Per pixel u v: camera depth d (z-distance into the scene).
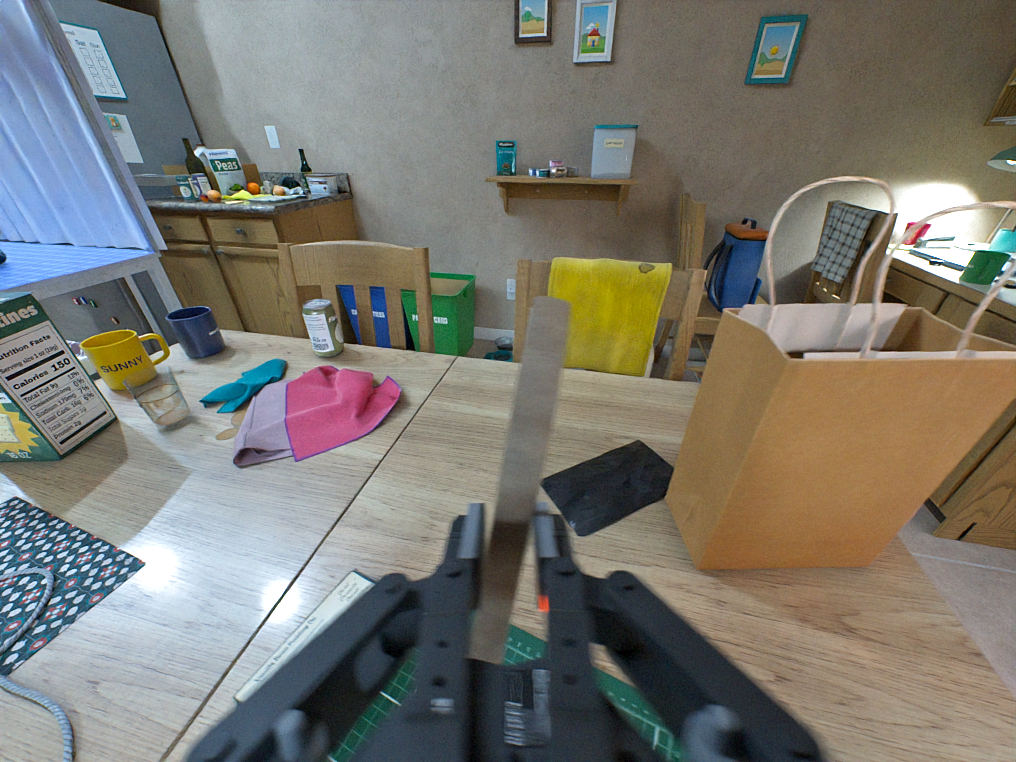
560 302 0.176
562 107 1.860
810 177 1.782
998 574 1.194
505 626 0.167
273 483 0.546
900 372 0.295
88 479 0.553
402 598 0.114
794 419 0.318
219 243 1.994
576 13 1.664
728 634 0.378
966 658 0.360
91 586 0.419
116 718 0.323
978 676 0.348
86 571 0.433
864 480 0.358
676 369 0.810
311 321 0.812
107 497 0.525
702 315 1.811
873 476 0.355
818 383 0.299
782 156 1.766
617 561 0.444
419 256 0.900
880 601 0.405
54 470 0.568
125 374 0.740
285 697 0.086
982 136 1.585
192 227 1.955
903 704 0.331
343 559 0.446
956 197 1.701
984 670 0.352
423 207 2.265
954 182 1.677
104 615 0.394
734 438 0.372
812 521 0.390
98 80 1.836
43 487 0.540
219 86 2.175
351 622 0.105
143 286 2.123
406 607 0.116
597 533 0.475
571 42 1.728
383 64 1.938
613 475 0.555
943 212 0.237
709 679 0.089
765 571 0.433
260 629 0.383
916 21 1.467
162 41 2.076
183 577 0.428
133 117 1.991
